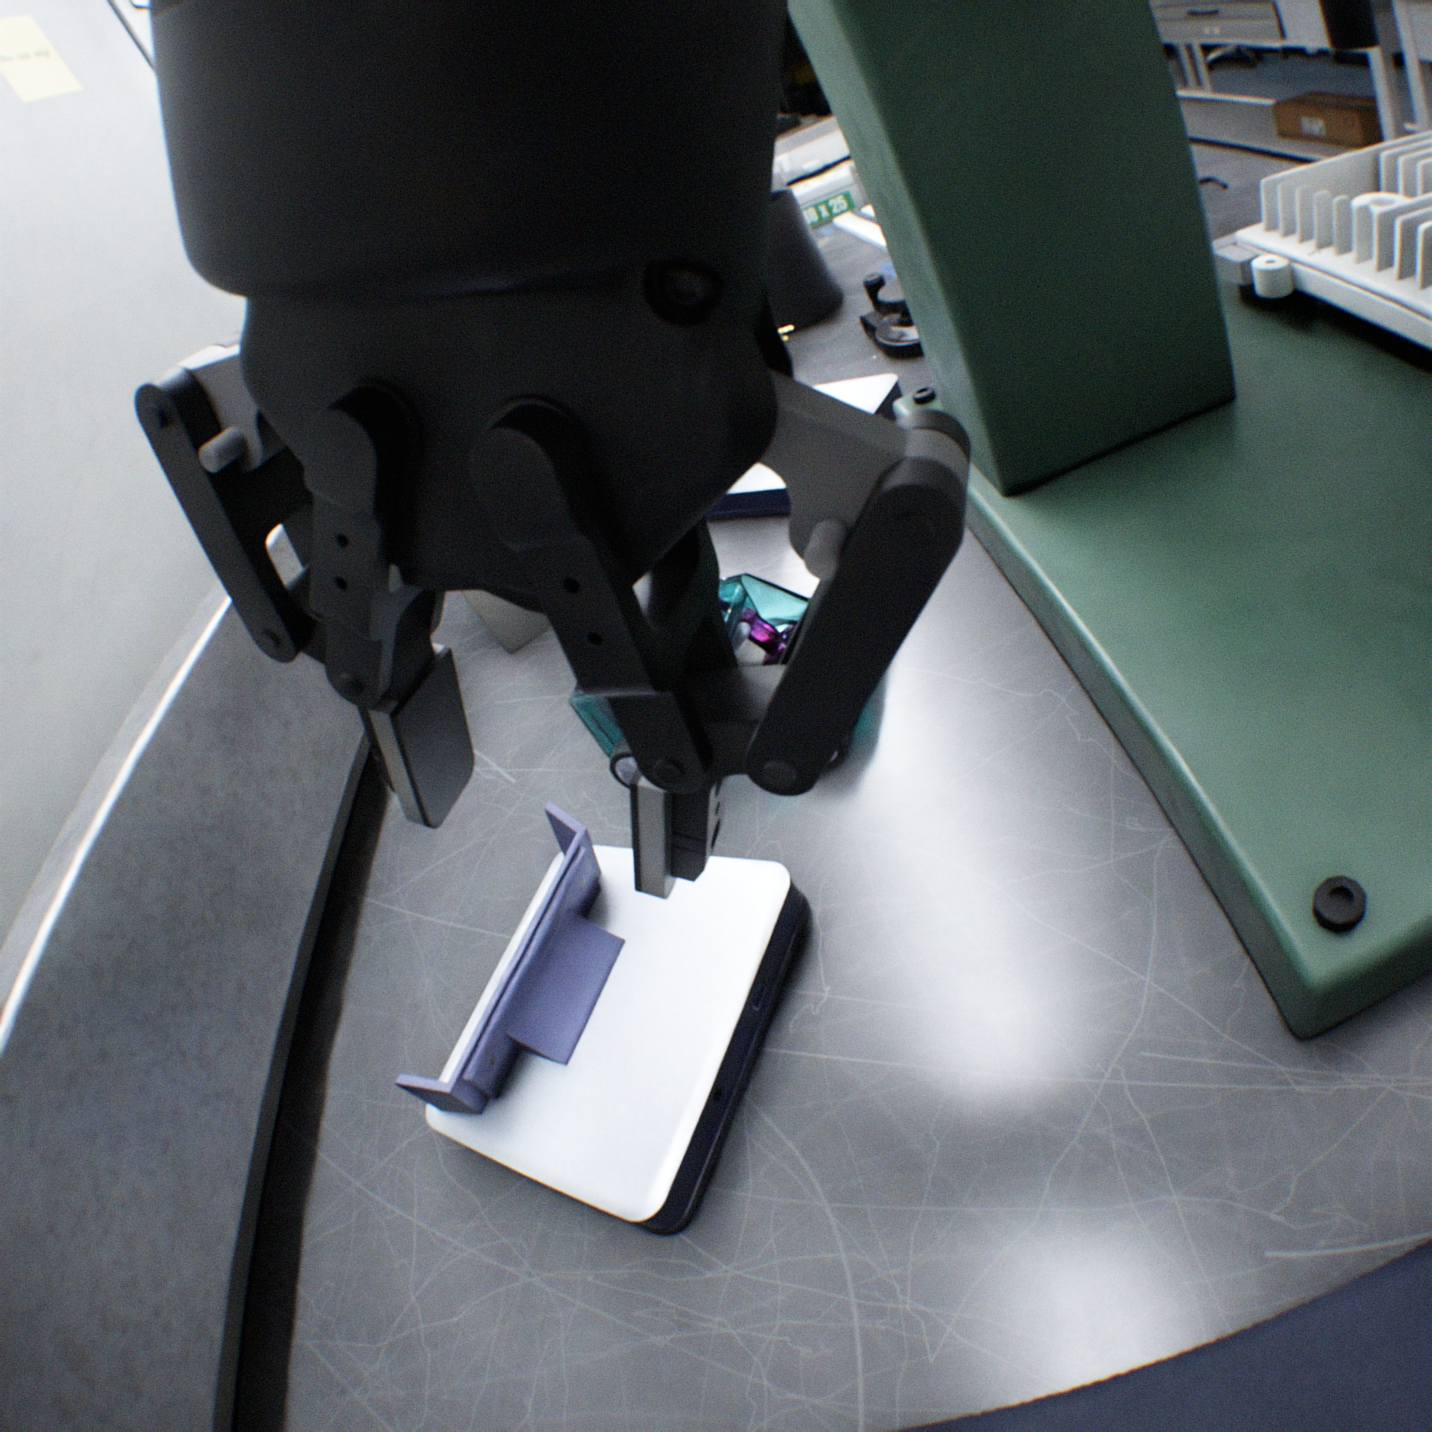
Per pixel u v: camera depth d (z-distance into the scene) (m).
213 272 0.069
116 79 0.382
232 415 0.120
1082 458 0.277
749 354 0.091
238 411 0.119
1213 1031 0.165
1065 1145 0.165
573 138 0.061
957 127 0.202
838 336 0.564
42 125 0.307
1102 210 0.219
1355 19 0.183
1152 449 0.269
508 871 0.322
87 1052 0.187
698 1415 0.154
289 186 0.059
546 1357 0.177
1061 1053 0.180
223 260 0.066
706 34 0.061
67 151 0.328
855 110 0.218
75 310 0.320
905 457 0.097
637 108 0.062
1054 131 0.203
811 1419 0.144
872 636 0.107
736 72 0.067
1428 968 0.141
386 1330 0.199
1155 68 0.189
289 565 0.379
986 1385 0.135
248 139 0.056
